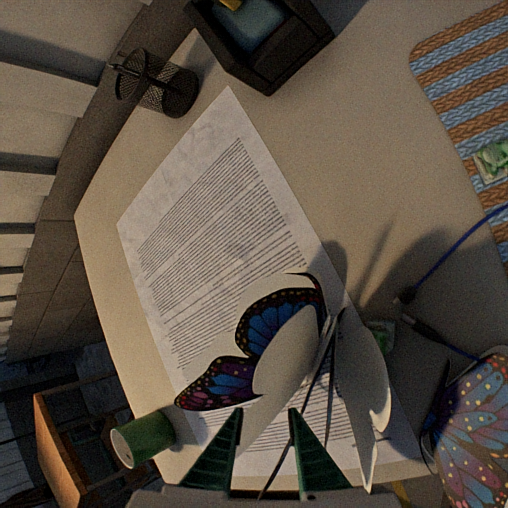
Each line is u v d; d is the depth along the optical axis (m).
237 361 0.272
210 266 0.398
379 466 0.265
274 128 0.328
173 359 0.462
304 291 0.258
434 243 0.235
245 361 0.274
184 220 0.426
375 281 0.270
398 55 0.237
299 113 0.308
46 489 2.264
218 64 0.377
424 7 0.213
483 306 0.211
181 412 0.462
